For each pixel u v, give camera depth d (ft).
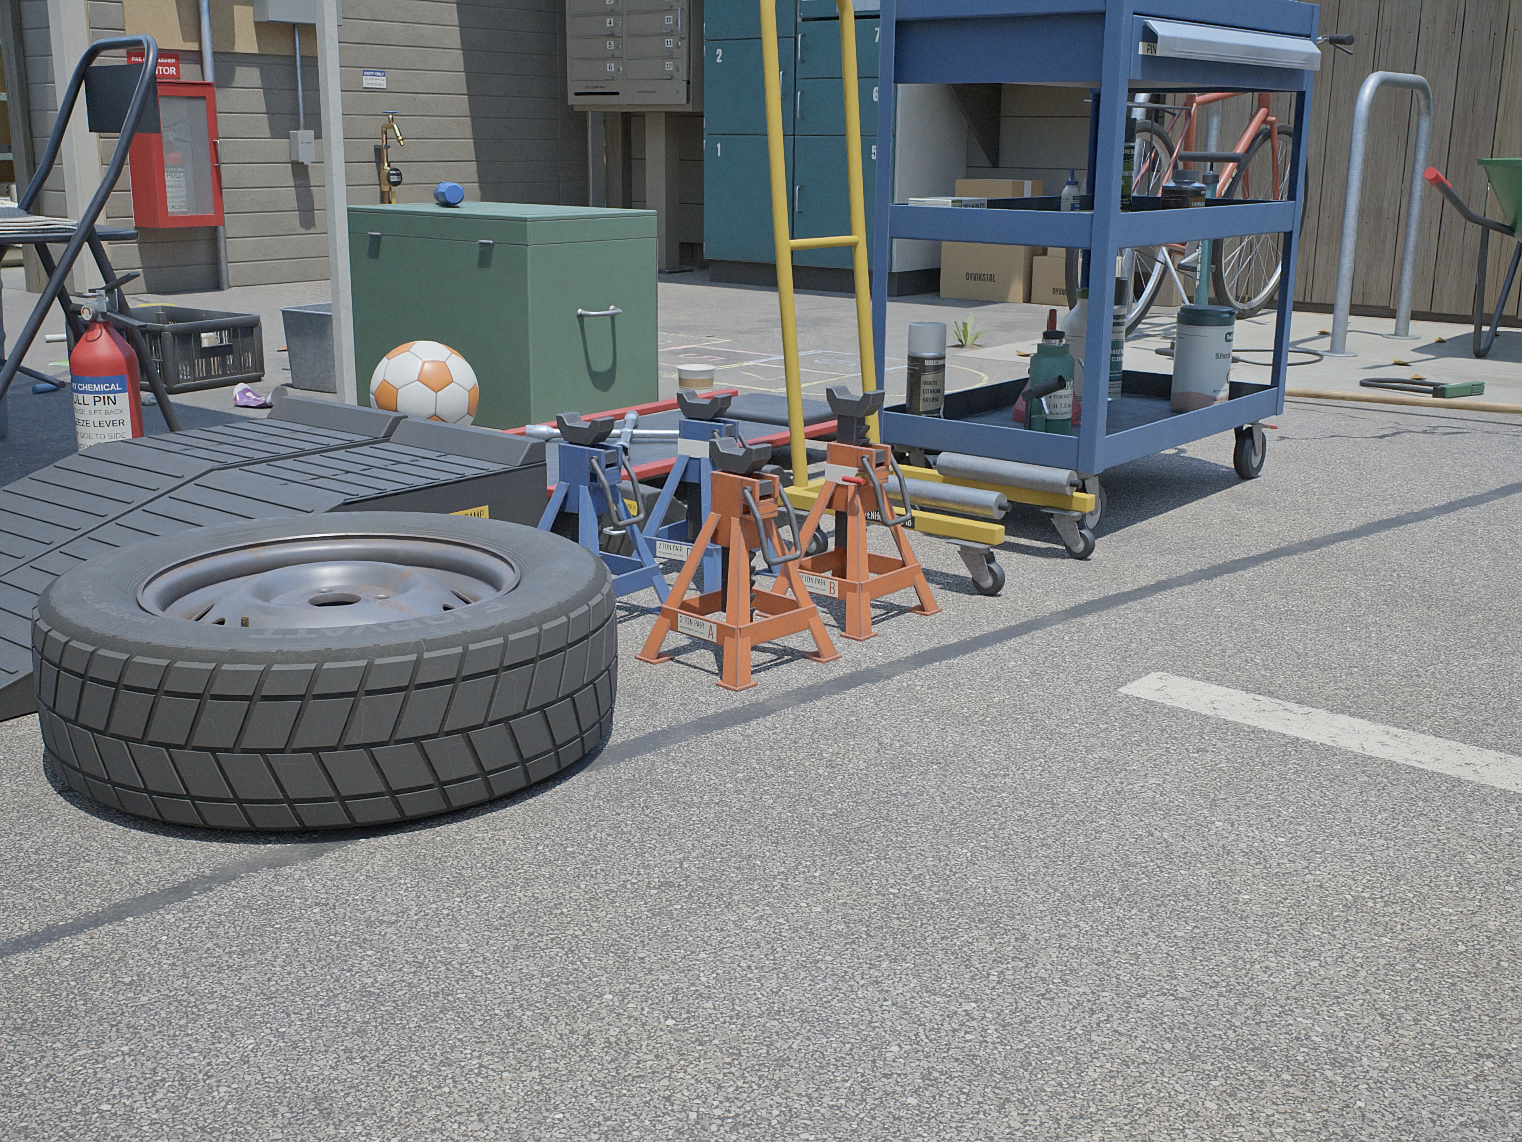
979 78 8.384
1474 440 11.667
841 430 7.106
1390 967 4.238
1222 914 4.518
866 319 8.676
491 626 5.050
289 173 22.358
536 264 11.266
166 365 13.028
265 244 22.251
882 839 4.978
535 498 7.743
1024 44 8.190
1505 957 4.296
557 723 5.254
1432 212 18.968
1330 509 9.457
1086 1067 3.770
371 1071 3.727
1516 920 4.500
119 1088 3.652
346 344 9.609
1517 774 5.535
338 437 8.259
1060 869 4.786
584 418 10.243
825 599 7.534
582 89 24.376
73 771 5.081
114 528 7.035
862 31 20.883
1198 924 4.460
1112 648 6.854
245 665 4.754
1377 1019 3.987
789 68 21.688
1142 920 4.479
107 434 9.124
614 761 5.573
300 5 21.614
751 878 4.709
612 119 25.823
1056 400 8.726
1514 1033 3.931
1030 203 10.044
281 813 4.852
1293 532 8.898
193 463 7.618
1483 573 8.094
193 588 5.849
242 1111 3.571
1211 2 8.454
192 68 20.980
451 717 4.938
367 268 12.295
